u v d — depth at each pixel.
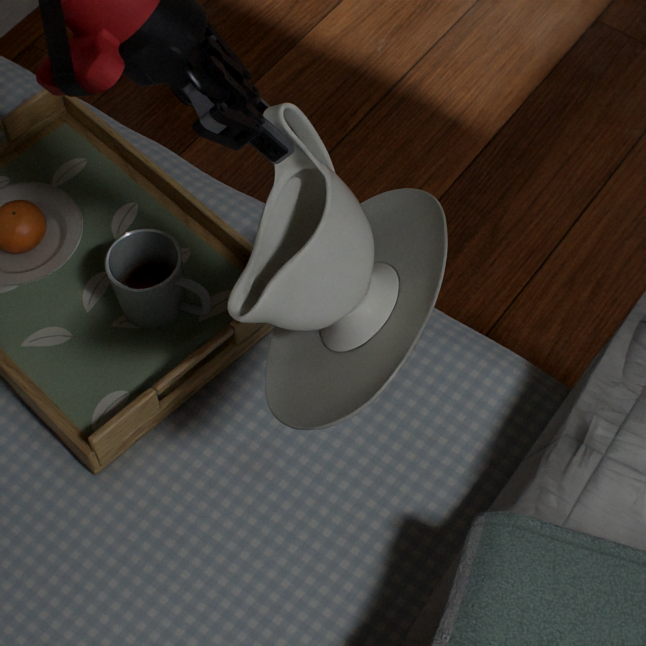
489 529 1.075
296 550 1.235
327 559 1.229
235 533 1.247
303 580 1.219
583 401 1.157
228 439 1.301
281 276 0.963
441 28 2.330
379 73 2.274
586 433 1.139
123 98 2.266
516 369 1.339
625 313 1.991
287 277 0.968
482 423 1.302
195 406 1.323
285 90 2.260
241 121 0.943
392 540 1.237
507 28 2.326
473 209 2.107
